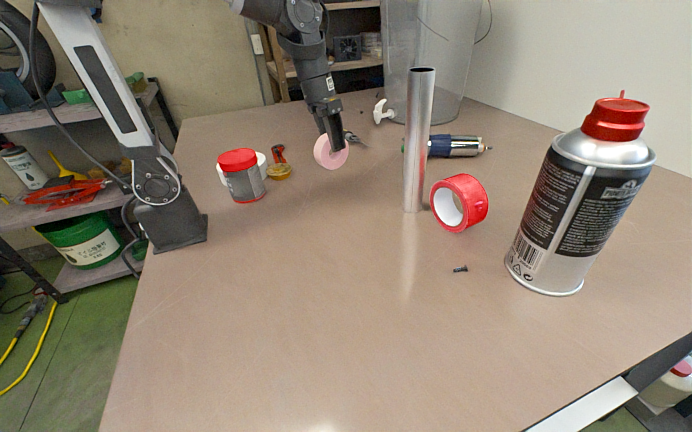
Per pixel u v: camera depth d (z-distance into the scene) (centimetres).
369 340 36.3
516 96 94.2
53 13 32.7
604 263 44.0
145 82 134.5
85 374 114.3
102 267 149.1
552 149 33.5
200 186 70.0
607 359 32.9
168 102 151.3
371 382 32.4
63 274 146.6
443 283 42.7
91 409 104.0
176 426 30.0
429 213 56.3
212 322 39.7
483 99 107.4
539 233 36.7
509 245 48.2
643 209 53.6
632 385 79.2
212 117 112.9
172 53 141.2
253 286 44.3
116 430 30.1
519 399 30.2
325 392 31.8
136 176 43.1
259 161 70.3
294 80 167.4
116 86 38.4
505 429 28.2
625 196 30.3
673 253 44.8
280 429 29.3
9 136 135.3
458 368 33.0
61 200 124.4
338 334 37.2
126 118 40.6
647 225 50.1
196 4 134.8
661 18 58.8
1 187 144.4
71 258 142.6
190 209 51.8
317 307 40.6
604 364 32.5
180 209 50.1
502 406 29.8
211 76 152.2
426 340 35.9
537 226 36.7
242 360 35.2
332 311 40.0
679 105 59.7
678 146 61.5
